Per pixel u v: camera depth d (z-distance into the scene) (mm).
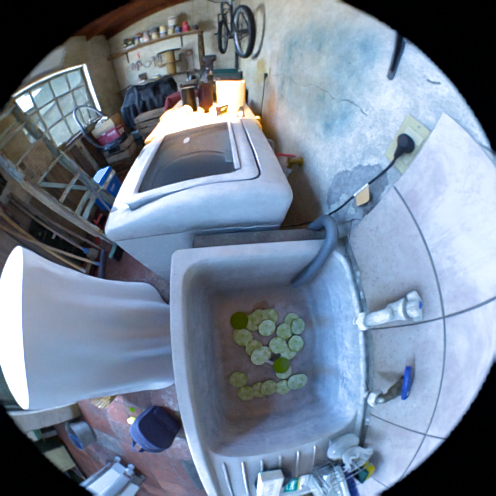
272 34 245
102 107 1083
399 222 193
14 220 346
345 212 375
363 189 265
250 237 416
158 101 1354
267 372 406
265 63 522
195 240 410
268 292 508
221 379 393
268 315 476
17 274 127
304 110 416
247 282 460
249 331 451
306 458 145
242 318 468
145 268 1264
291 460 149
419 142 90
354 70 117
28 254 180
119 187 1604
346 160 316
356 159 279
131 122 1527
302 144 521
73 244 1000
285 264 401
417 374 100
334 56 127
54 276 263
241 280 446
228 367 413
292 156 541
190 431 191
